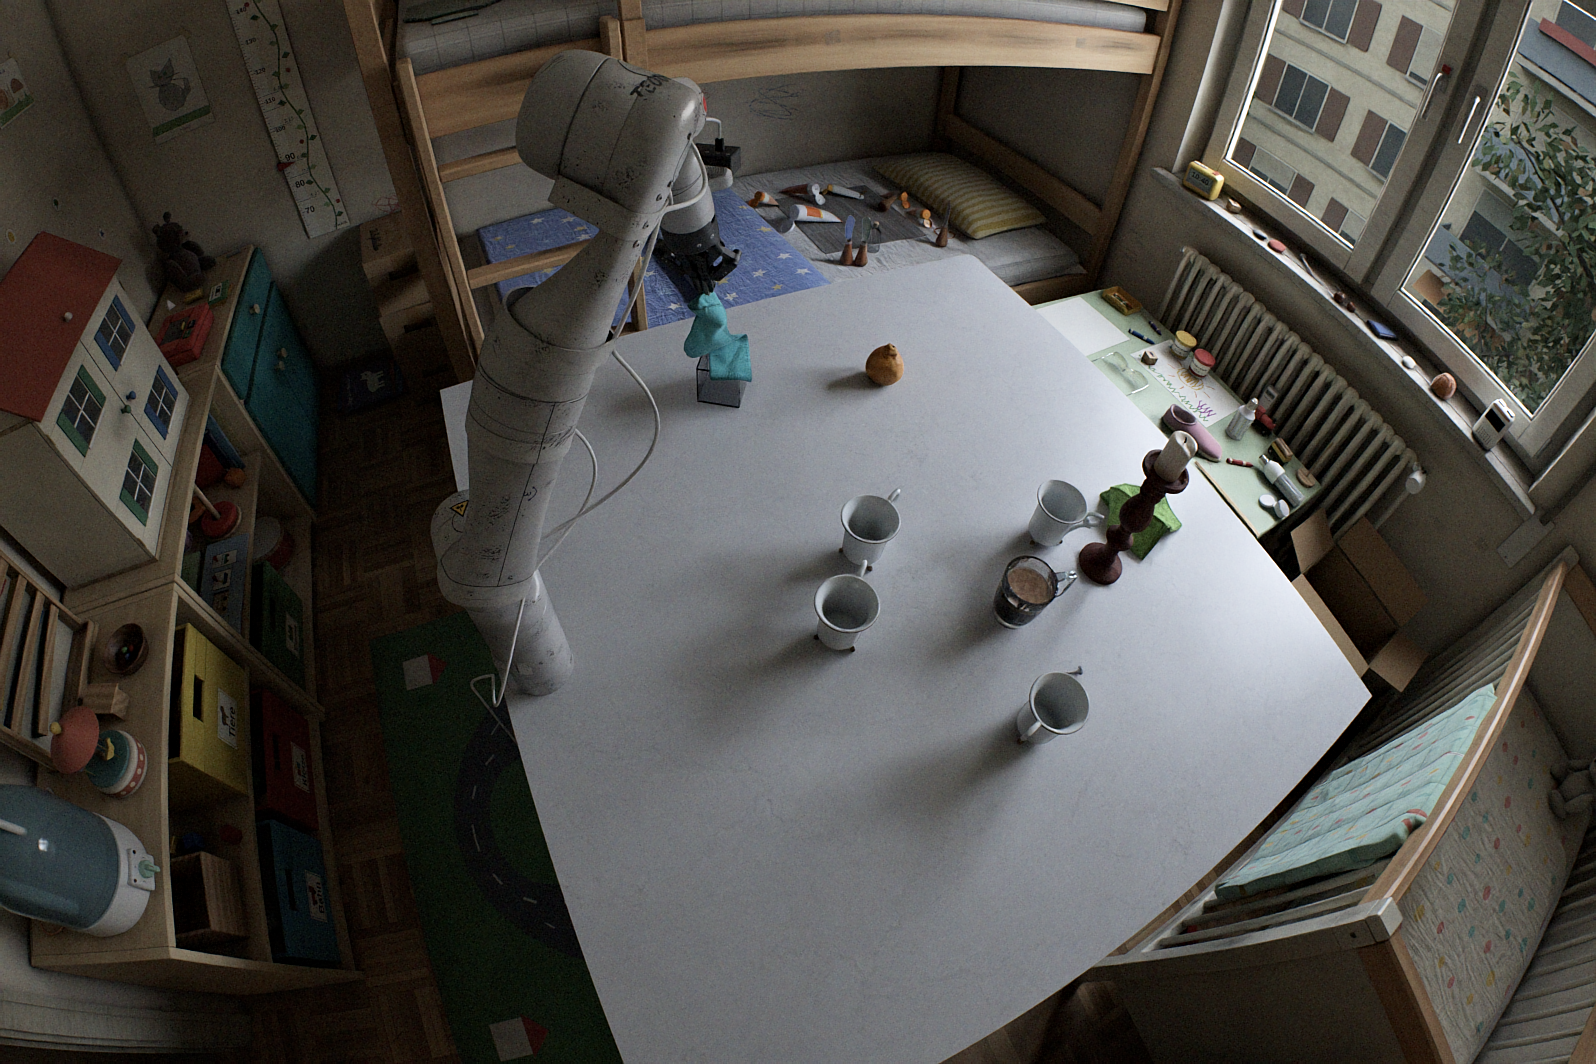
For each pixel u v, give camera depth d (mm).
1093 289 2079
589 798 765
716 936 653
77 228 1303
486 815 1397
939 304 1359
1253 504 1240
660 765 790
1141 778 715
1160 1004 806
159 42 1328
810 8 1157
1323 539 1251
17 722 713
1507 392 812
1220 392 1478
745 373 1117
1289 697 745
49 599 890
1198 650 820
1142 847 657
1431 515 1038
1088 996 1032
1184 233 1623
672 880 697
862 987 602
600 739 814
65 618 935
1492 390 849
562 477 1094
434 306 1332
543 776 784
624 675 870
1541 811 549
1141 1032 856
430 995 1129
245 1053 986
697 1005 602
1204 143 1531
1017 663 843
